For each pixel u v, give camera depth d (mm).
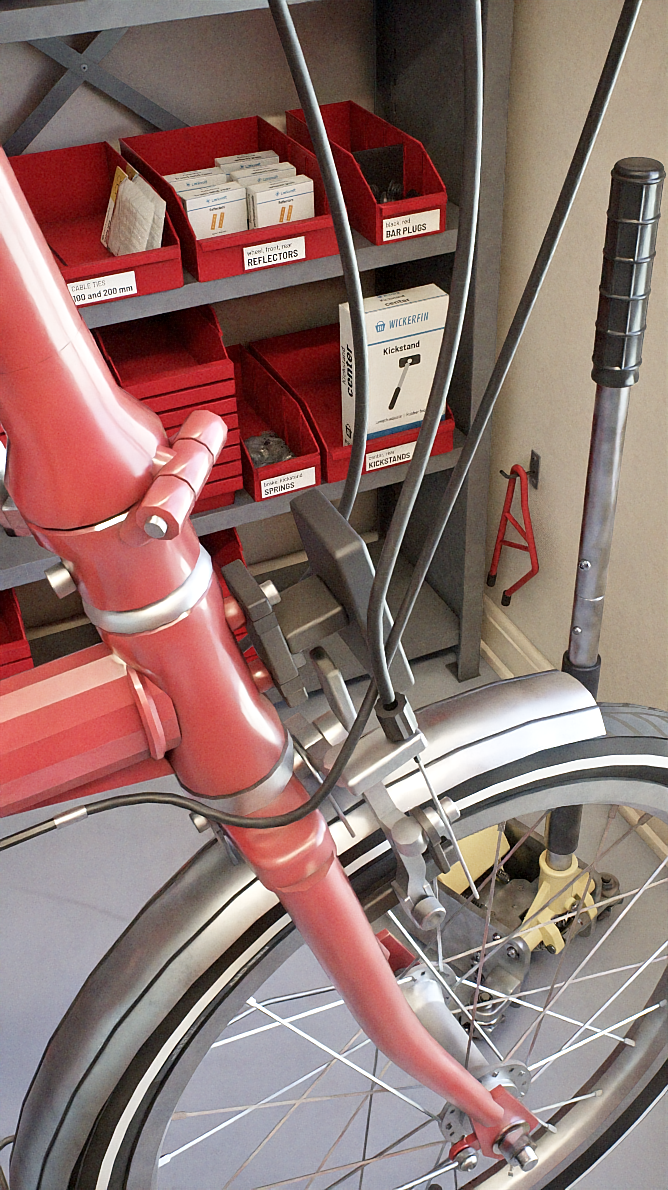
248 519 1892
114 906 1889
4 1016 1744
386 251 1746
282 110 1939
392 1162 1564
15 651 1832
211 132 1859
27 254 332
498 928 1646
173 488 366
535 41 1695
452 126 1801
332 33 1907
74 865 1954
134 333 1934
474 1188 771
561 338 1835
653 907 1861
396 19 1863
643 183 1087
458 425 2039
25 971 1802
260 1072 1666
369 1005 511
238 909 499
